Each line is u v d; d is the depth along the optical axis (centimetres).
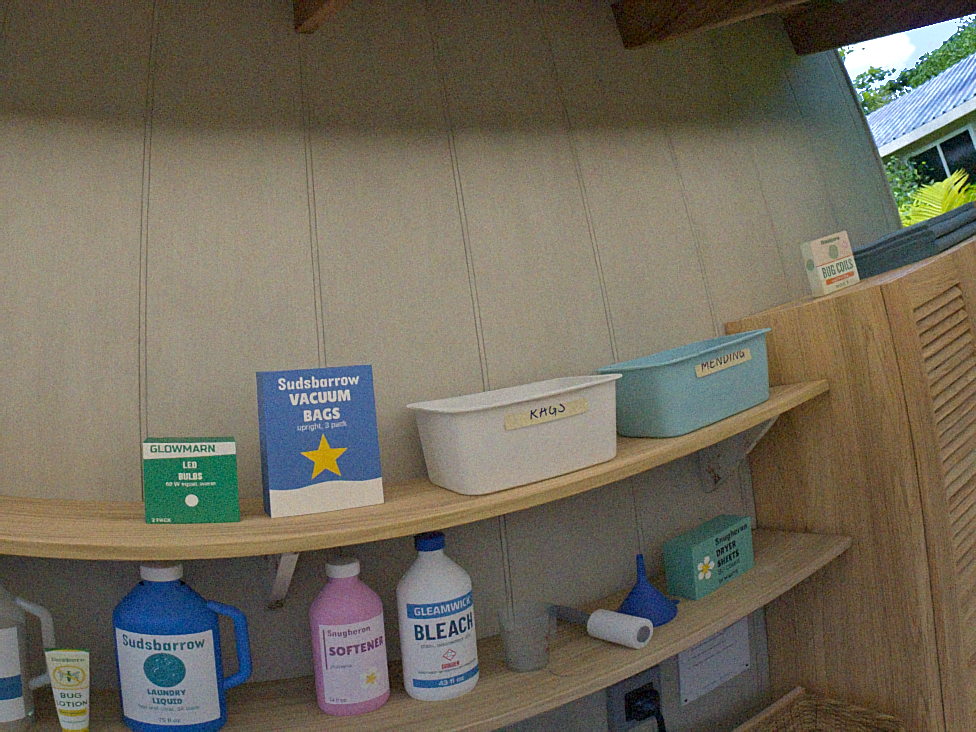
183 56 123.5
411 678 59.0
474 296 110.7
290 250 107.9
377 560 80.4
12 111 108.2
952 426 68.2
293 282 104.9
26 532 56.4
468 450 75.7
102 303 94.8
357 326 103.0
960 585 50.2
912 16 132.8
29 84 111.9
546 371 105.0
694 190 135.5
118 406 86.2
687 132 144.5
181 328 95.9
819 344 92.3
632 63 152.1
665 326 114.8
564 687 53.6
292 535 61.9
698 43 162.8
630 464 73.8
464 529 85.8
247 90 123.0
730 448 92.3
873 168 156.1
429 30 141.7
